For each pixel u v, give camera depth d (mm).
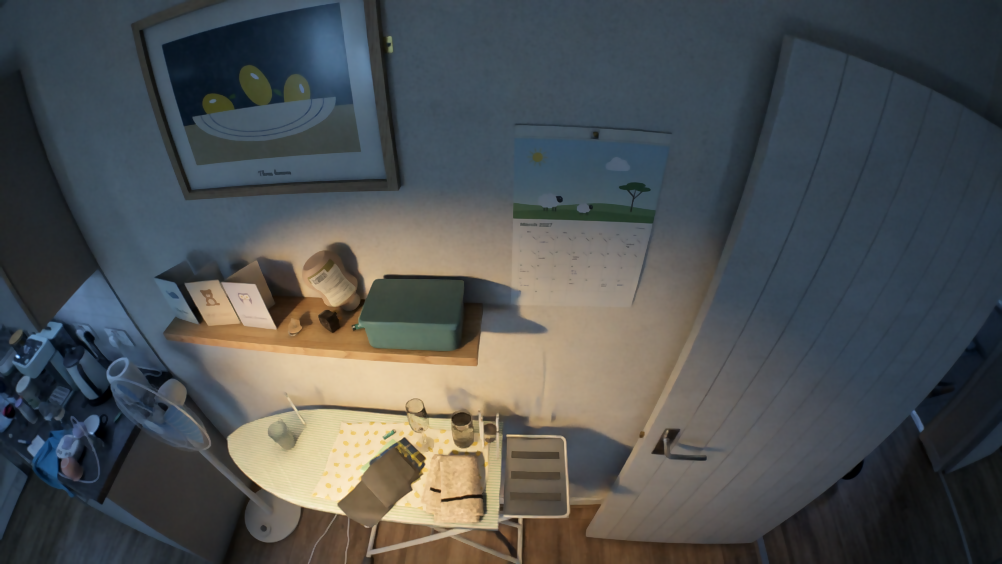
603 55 633
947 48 463
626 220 832
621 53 628
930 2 416
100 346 1315
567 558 1628
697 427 996
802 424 920
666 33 596
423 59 656
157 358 1301
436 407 1327
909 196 495
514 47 636
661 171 755
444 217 863
